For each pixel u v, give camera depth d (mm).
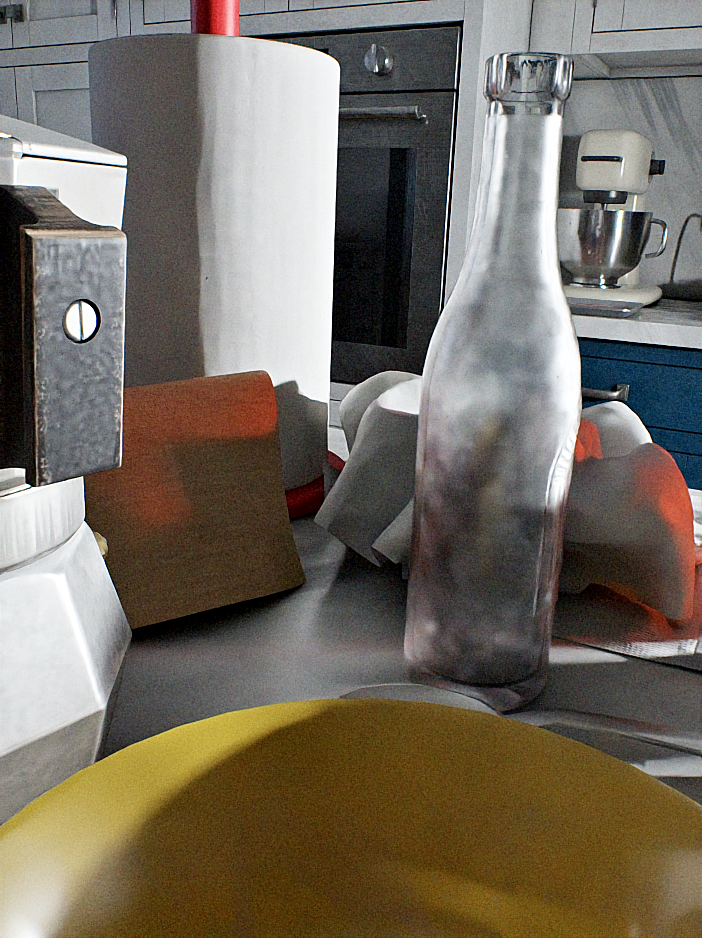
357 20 1627
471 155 1588
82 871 156
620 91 1978
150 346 439
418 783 186
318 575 401
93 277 155
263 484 384
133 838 166
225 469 370
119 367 167
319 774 186
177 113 401
